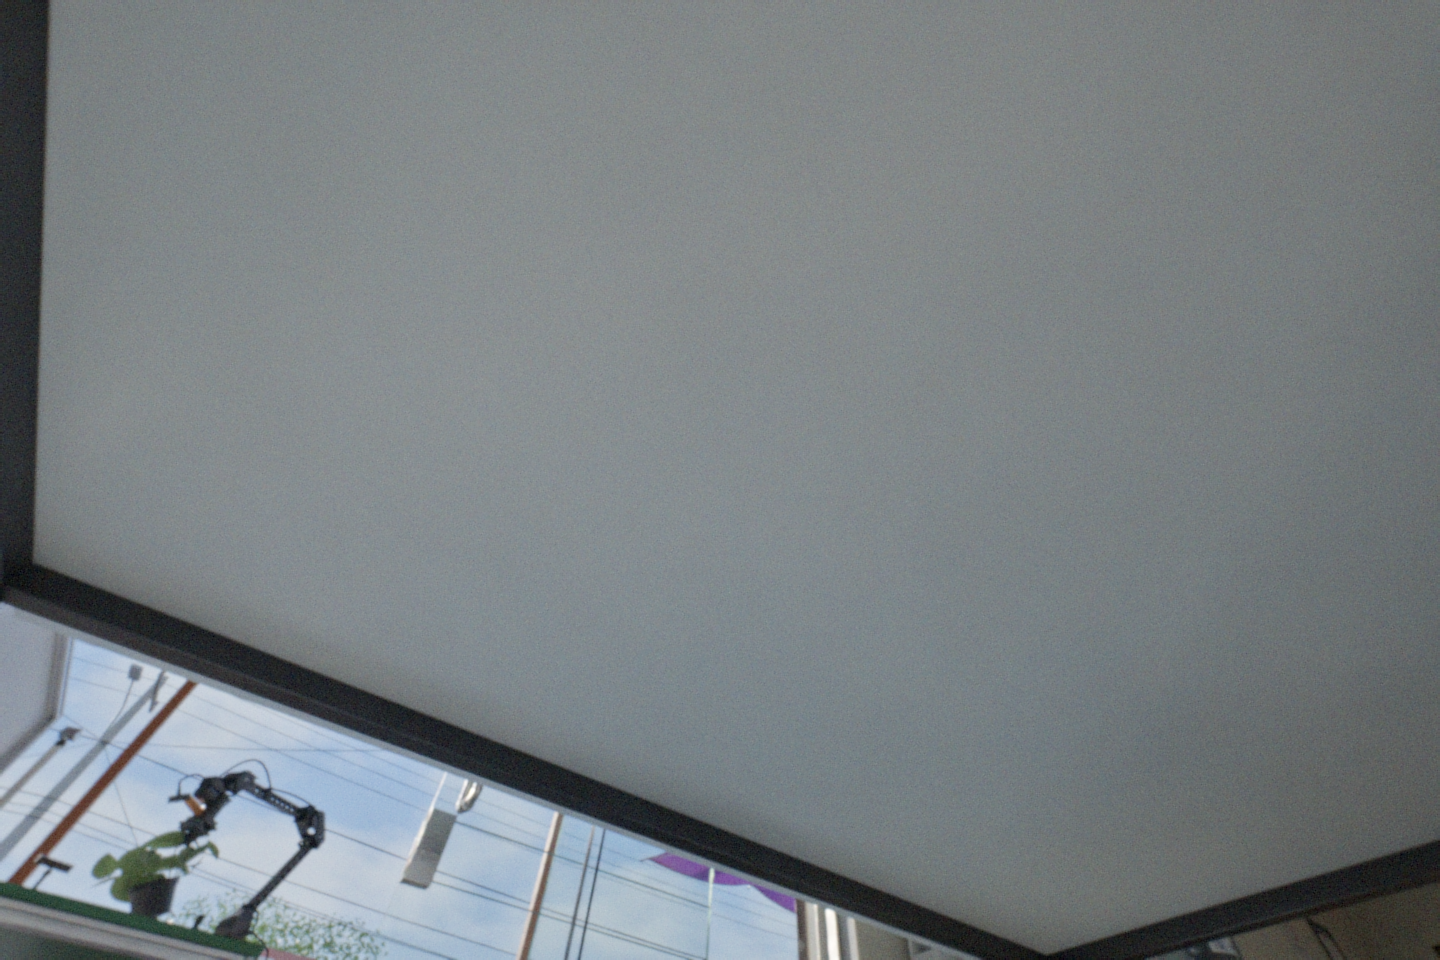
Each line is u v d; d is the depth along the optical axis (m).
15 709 2.411
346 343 0.517
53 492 0.633
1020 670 0.731
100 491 0.629
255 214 0.458
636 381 0.526
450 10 0.380
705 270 0.467
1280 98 0.387
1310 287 0.454
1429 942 3.929
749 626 0.706
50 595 0.686
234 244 0.472
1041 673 0.732
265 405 0.558
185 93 0.413
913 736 0.823
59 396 0.562
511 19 0.381
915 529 0.609
